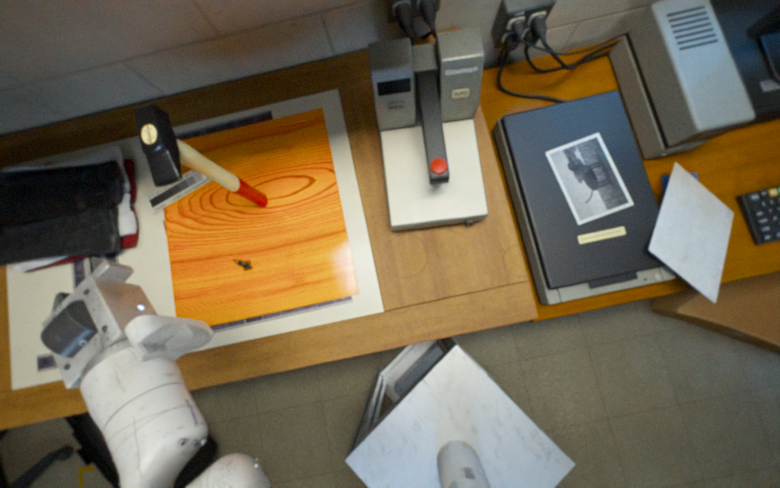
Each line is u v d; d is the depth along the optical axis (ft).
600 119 2.490
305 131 2.411
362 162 2.355
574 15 2.612
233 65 2.383
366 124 2.391
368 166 2.348
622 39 2.652
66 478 5.077
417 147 2.145
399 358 4.568
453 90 1.917
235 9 1.962
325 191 2.342
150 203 2.405
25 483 4.826
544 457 2.366
